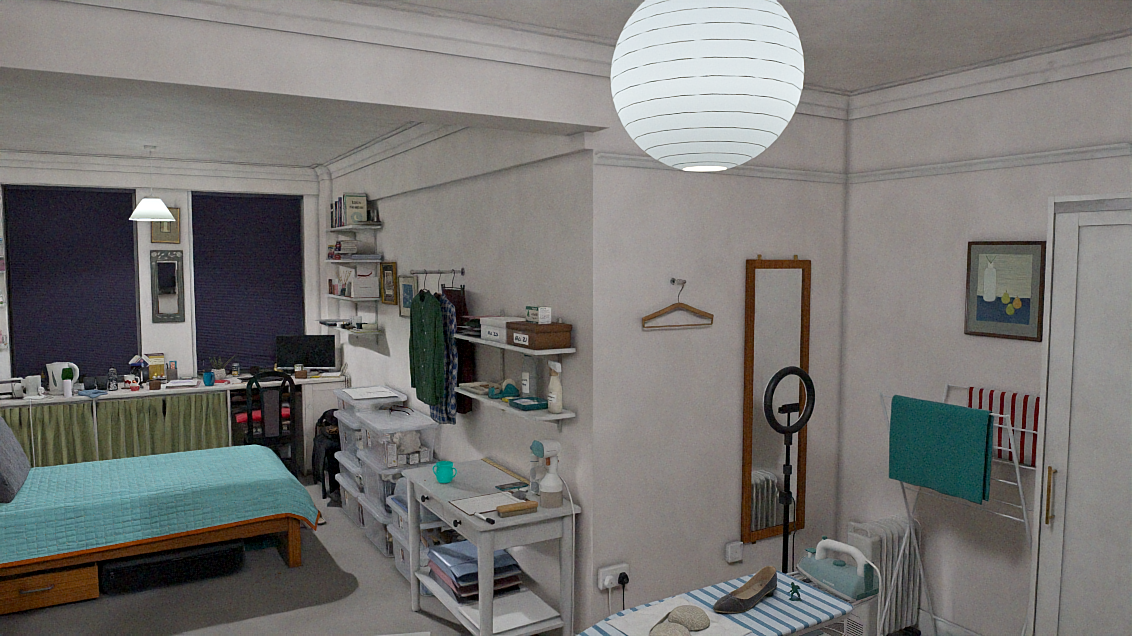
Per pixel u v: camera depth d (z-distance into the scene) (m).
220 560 4.432
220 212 6.715
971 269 3.434
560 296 3.512
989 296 3.369
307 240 7.073
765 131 1.444
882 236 3.851
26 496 4.066
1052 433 2.592
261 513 4.455
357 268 6.428
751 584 2.249
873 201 3.889
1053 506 2.596
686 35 1.362
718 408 3.672
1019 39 2.931
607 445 3.358
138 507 4.143
